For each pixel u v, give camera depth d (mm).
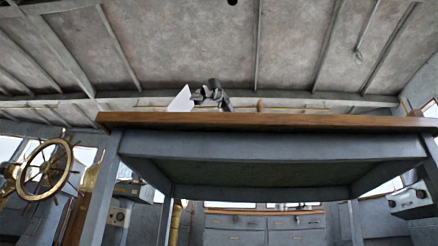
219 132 629
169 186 1112
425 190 1465
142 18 1901
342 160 564
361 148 570
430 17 1594
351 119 560
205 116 593
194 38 2114
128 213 1882
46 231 1814
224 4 1771
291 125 567
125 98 2805
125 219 1816
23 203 2995
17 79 2699
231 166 881
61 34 2014
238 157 583
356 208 1005
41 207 1891
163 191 1021
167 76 2619
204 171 957
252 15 1852
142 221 2943
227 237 2196
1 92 3026
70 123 3858
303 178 987
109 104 3202
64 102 2950
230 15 1867
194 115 597
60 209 2024
